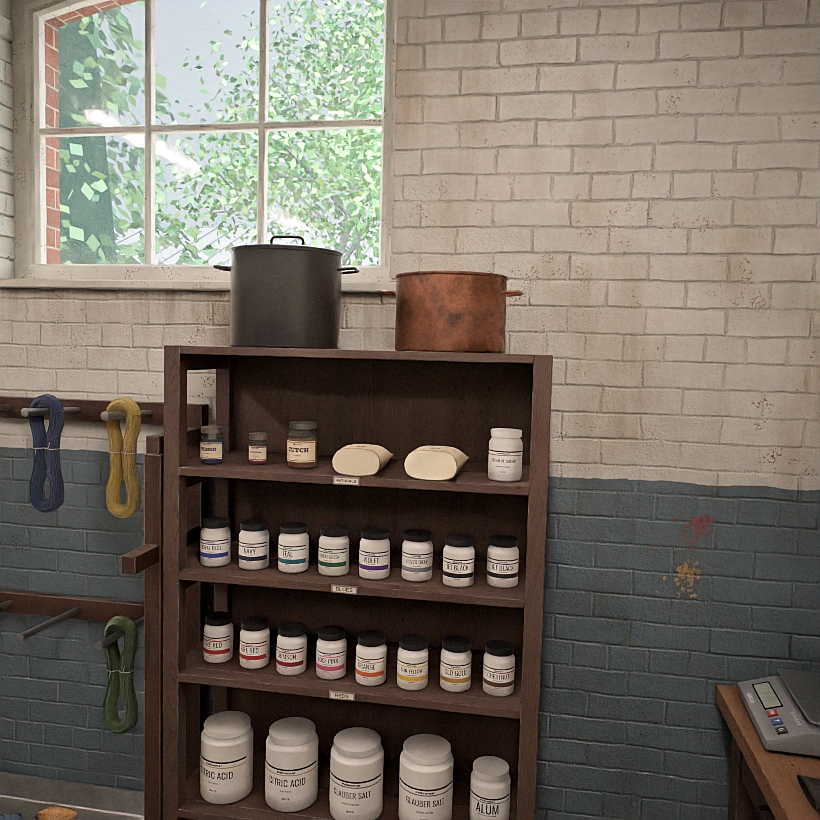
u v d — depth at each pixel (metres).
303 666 1.984
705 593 2.060
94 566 2.389
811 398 1.980
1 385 2.406
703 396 2.027
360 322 2.183
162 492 2.013
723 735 2.077
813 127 1.936
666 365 2.039
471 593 1.826
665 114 1.998
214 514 2.304
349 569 2.002
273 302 1.881
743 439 2.016
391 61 2.319
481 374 2.118
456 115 2.095
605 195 2.038
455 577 1.861
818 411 1.979
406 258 2.146
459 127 2.096
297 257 1.882
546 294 2.083
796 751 1.662
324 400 2.205
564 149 2.049
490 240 2.101
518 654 2.147
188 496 2.256
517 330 2.104
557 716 2.156
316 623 2.255
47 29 2.714
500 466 1.825
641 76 2.002
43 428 2.188
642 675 2.105
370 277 2.372
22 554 2.433
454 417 2.140
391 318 2.166
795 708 1.769
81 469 2.375
